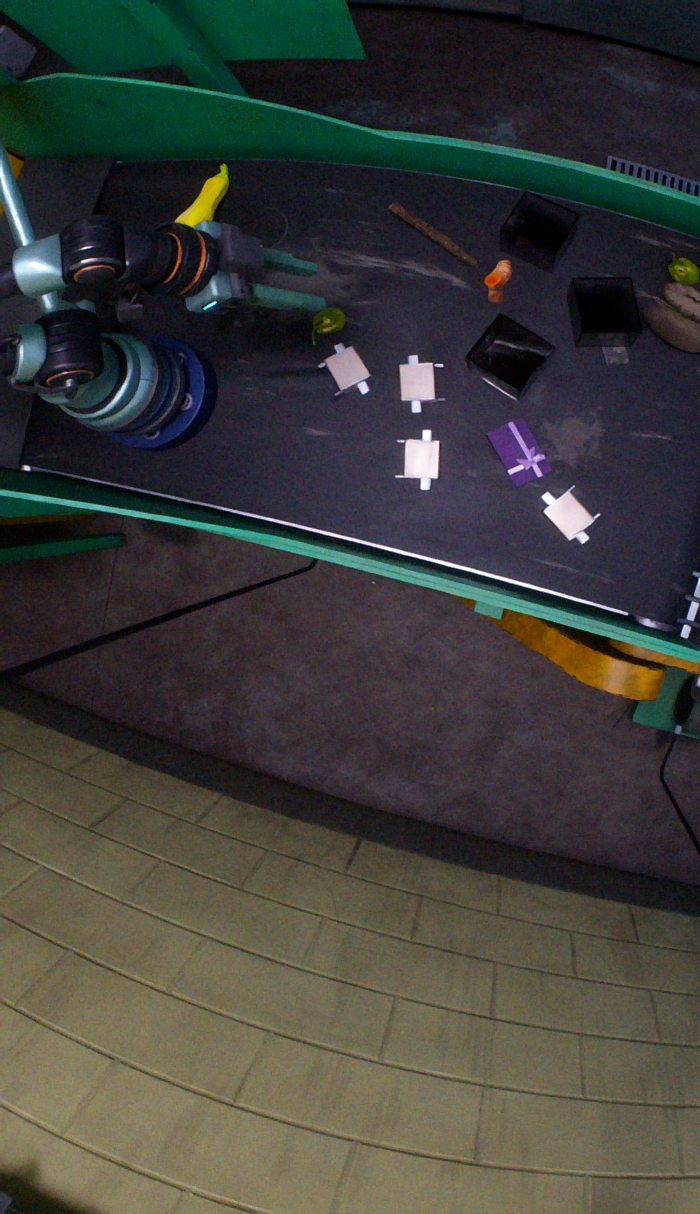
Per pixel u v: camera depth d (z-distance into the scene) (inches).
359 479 33.90
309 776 79.00
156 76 65.04
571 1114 33.78
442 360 31.72
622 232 27.92
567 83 54.63
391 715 75.22
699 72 49.12
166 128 28.41
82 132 28.91
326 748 77.79
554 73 54.58
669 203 25.04
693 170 54.06
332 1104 33.45
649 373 29.37
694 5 35.50
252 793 74.73
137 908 49.71
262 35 21.26
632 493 30.84
